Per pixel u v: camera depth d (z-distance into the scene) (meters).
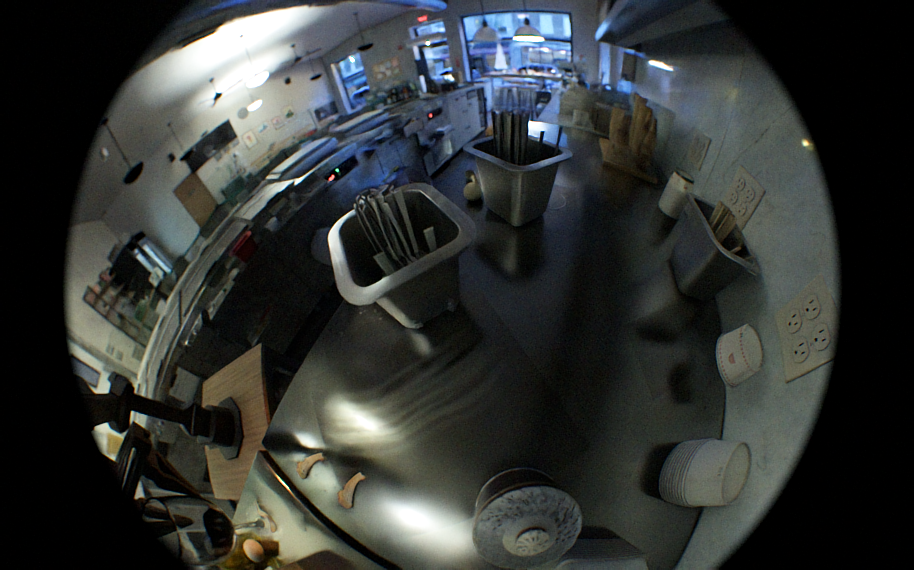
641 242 0.360
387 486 0.203
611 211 0.424
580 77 1.873
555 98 1.401
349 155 1.293
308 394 0.290
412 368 0.299
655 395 0.204
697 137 0.263
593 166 0.556
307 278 1.326
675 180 0.327
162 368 0.393
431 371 0.293
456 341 0.313
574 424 0.218
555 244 0.389
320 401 0.282
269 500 0.166
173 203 2.232
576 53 2.419
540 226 0.422
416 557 0.133
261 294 1.020
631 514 0.113
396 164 1.752
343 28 2.433
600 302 0.307
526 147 0.348
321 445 0.239
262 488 0.179
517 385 0.264
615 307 0.296
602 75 1.427
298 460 0.222
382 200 0.219
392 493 0.197
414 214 0.324
